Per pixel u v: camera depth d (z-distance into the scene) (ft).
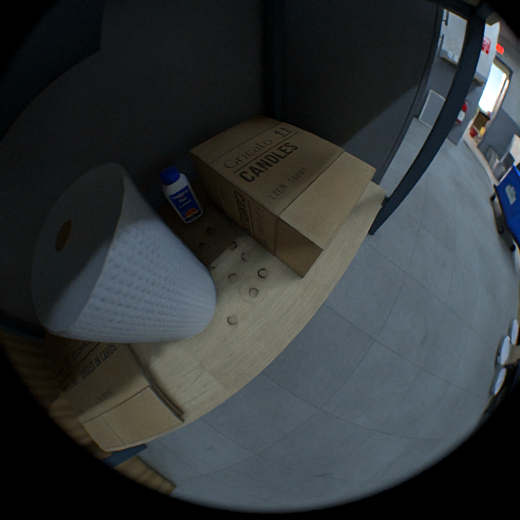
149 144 1.255
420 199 2.540
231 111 1.751
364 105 1.464
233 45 1.180
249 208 1.037
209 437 0.662
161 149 1.386
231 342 0.949
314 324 1.563
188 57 0.993
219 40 1.050
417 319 1.416
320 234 0.795
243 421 0.875
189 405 0.608
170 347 0.877
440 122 0.796
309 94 1.823
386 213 1.773
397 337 1.342
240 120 1.937
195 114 1.446
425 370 0.948
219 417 0.883
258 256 1.323
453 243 1.968
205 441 0.606
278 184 0.975
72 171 0.739
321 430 0.755
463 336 1.011
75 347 0.532
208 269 1.254
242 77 1.537
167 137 1.364
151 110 1.082
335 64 1.335
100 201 0.400
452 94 0.576
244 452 0.549
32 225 0.469
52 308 0.169
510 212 1.484
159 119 1.192
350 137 1.857
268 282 1.206
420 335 1.278
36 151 0.368
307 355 1.366
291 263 1.149
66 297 0.209
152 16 0.497
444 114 0.730
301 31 1.229
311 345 1.429
